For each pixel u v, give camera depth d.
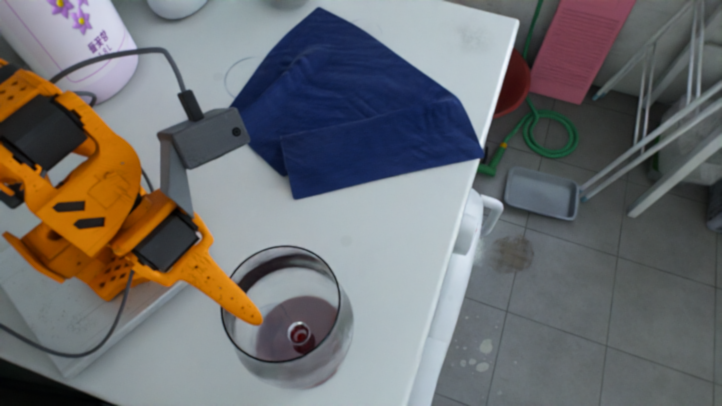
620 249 1.572
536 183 1.679
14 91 0.277
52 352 0.421
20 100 0.271
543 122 1.803
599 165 1.719
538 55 1.750
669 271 1.540
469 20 0.647
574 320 1.465
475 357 1.412
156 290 0.457
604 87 1.782
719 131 1.213
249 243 0.496
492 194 1.661
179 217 0.301
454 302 0.661
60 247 0.400
